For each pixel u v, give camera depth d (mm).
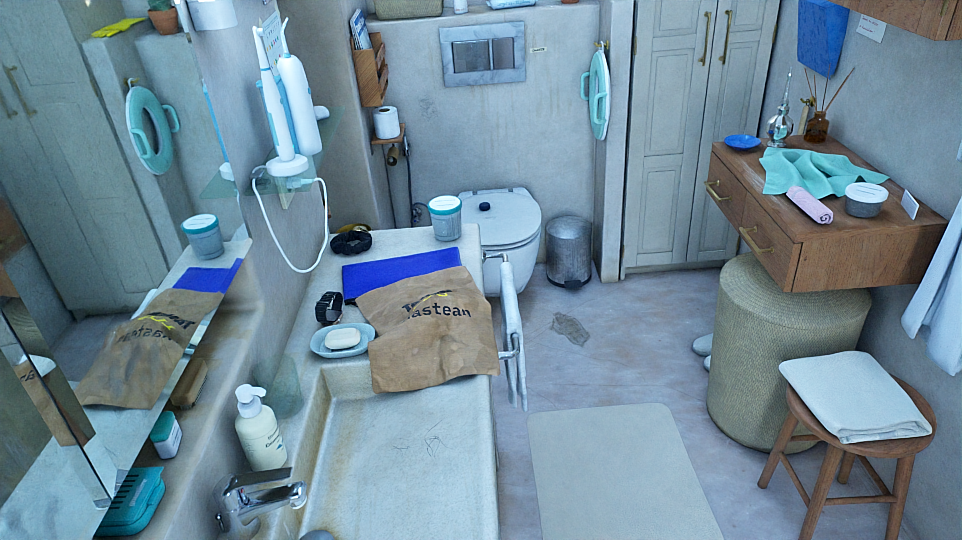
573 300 2814
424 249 1564
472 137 2751
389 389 1212
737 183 1886
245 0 1209
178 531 816
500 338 2628
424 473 1037
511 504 1955
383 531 977
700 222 2749
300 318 1359
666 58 2378
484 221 2530
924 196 1636
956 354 1441
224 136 1056
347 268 1490
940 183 1577
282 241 1311
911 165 1675
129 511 772
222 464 955
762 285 1851
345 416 1215
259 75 1252
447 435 1085
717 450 2073
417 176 2840
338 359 1236
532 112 2700
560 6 2503
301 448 1066
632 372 2404
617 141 2547
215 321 1147
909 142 1677
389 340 1198
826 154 1906
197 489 873
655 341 2544
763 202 1722
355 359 1232
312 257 1525
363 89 2297
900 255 1598
